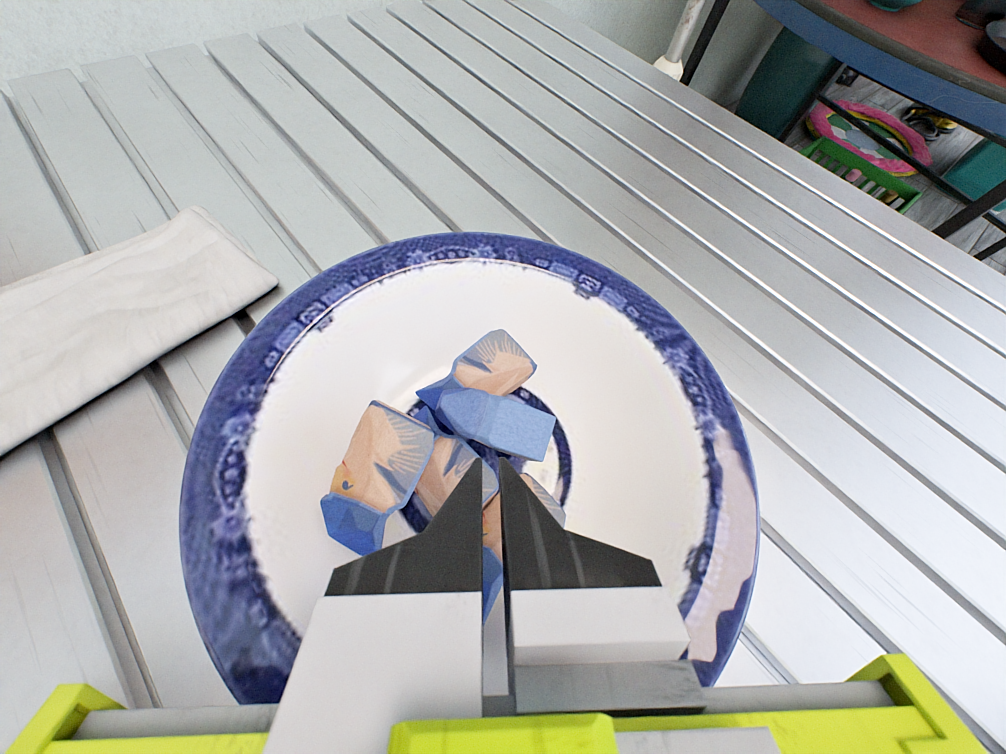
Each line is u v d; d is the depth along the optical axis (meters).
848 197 0.396
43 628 0.170
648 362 0.203
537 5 0.545
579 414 0.231
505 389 0.210
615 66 0.482
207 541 0.135
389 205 0.320
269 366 0.170
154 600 0.178
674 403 0.192
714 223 0.353
